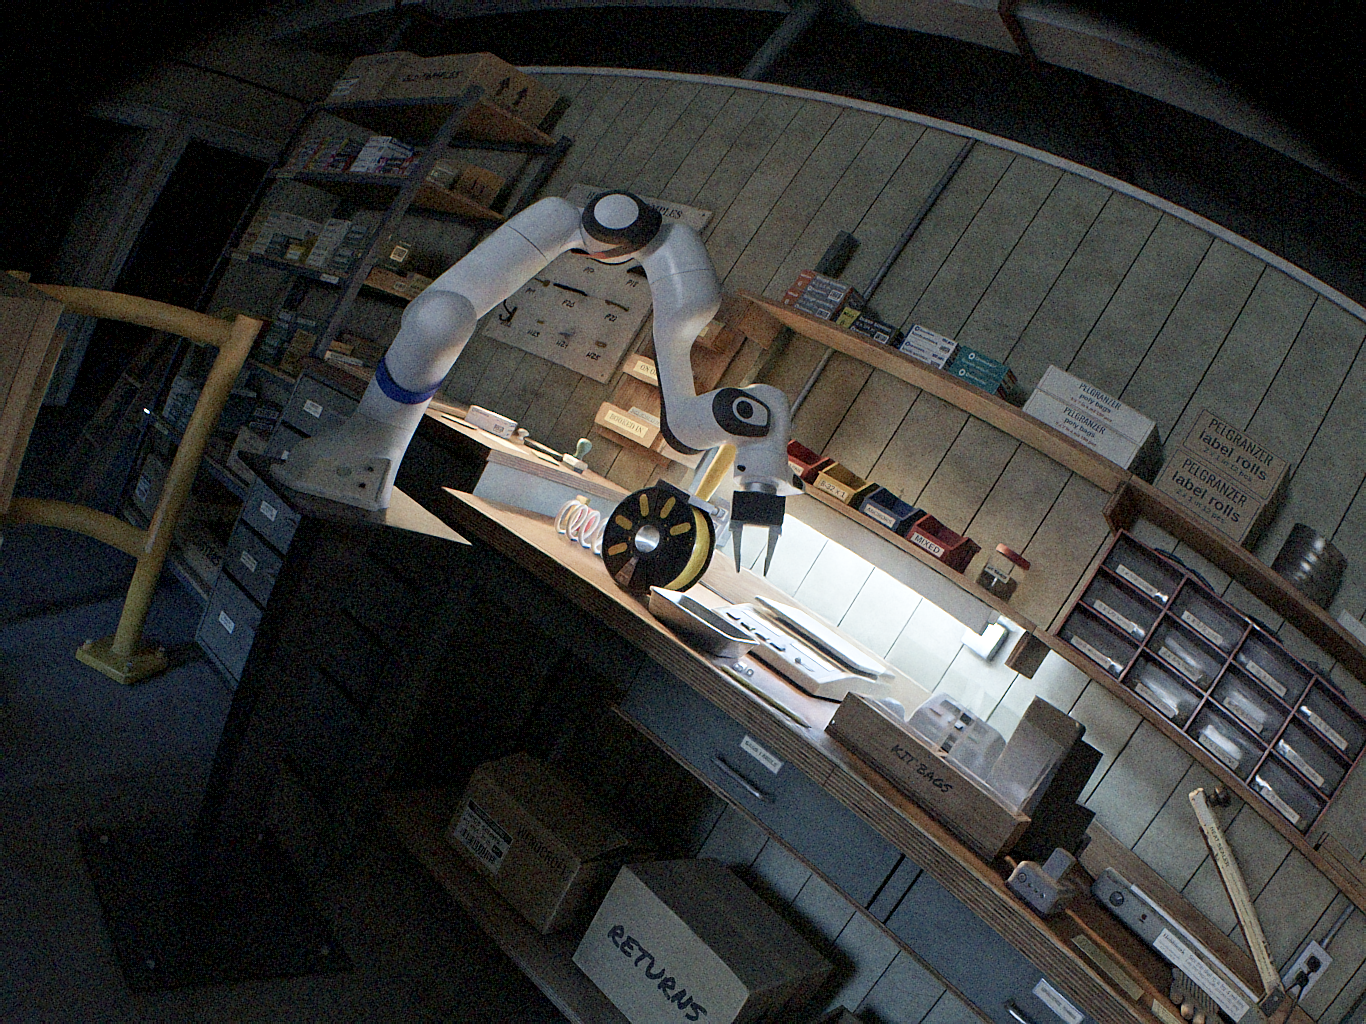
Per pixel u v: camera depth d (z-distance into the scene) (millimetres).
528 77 1914
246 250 2494
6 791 1652
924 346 1601
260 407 2882
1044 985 1231
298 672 1514
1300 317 1256
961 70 2051
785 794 1412
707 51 2748
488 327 2418
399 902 2128
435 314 1122
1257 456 1257
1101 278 1492
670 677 1491
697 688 1415
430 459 1864
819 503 1790
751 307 1757
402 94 1962
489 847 1973
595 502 2089
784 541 2057
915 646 1933
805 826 1401
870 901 1367
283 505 2190
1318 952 1501
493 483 1828
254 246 2449
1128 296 1472
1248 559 1304
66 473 3143
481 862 1993
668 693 1498
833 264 1777
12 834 1575
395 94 1980
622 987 1848
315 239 2370
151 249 6471
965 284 1672
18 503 1894
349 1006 1771
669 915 1762
